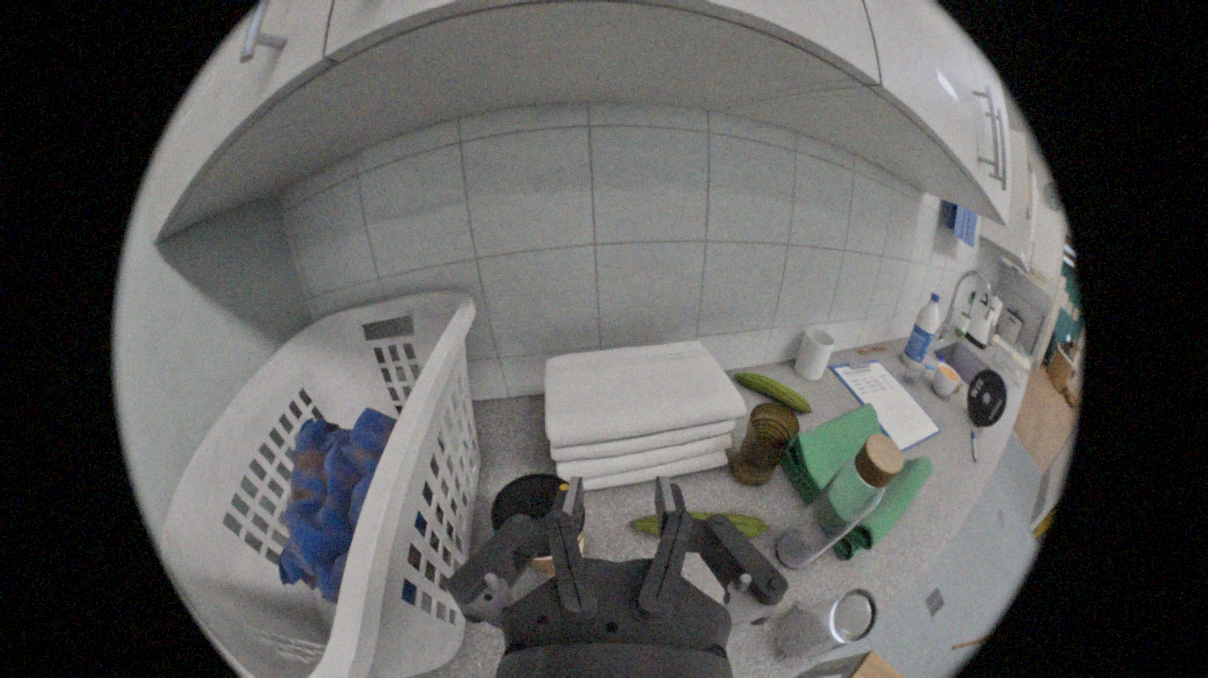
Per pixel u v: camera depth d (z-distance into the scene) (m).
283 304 0.365
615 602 0.084
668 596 0.078
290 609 0.133
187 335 0.127
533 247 0.475
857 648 0.429
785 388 0.546
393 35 0.080
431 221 0.421
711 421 0.372
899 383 0.547
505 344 0.563
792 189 0.458
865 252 0.547
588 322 0.562
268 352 0.322
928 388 0.509
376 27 0.065
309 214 0.350
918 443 0.380
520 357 0.582
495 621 0.078
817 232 0.511
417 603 0.156
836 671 0.172
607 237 0.482
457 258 0.463
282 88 0.061
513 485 0.290
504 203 0.429
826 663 0.213
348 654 0.051
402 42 0.092
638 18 0.115
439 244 0.444
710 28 0.116
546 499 0.276
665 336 0.601
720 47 0.144
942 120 0.097
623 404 0.375
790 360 0.686
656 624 0.072
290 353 0.333
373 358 0.457
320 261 0.404
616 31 0.136
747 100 0.278
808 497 0.357
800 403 0.517
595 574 0.099
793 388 0.596
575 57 0.185
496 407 0.602
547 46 0.156
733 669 0.180
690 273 0.535
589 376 0.426
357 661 0.052
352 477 0.286
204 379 0.161
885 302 0.644
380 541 0.117
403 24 0.073
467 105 0.282
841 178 0.443
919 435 0.393
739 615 0.074
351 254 0.415
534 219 0.450
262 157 0.129
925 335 0.528
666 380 0.410
